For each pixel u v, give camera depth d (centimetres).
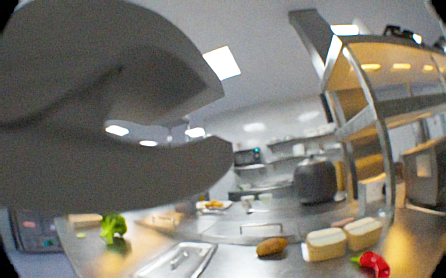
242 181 292.4
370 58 40.6
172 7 92.2
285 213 76.3
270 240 36.9
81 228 41.5
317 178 78.8
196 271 29.0
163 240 50.7
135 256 33.4
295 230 43.6
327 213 57.0
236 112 328.6
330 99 71.6
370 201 36.7
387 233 18.5
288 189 207.7
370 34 31.8
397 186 43.3
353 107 70.3
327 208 64.1
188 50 5.8
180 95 7.6
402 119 32.2
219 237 49.9
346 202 61.8
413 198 20.1
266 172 278.4
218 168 6.3
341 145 65.4
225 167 7.0
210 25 120.2
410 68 32.5
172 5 90.1
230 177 303.5
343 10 80.8
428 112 21.9
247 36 137.8
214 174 5.9
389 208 23.1
